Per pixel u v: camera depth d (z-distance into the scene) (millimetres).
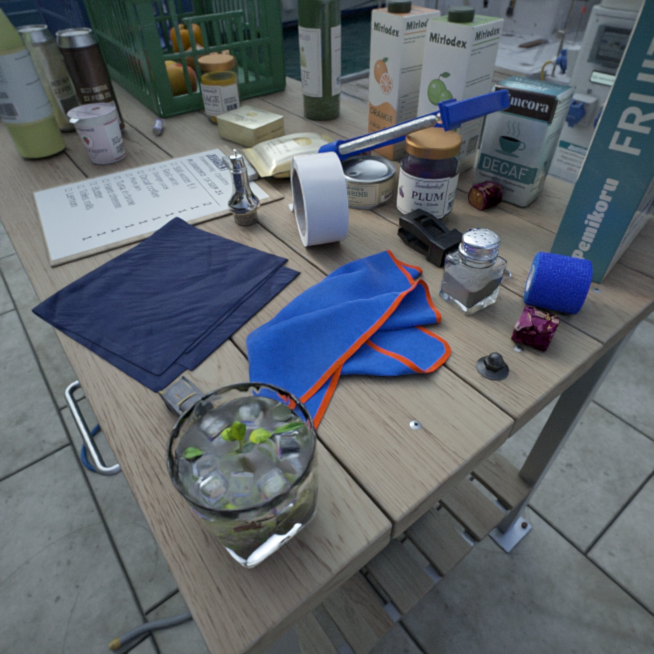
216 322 472
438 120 510
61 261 559
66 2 1118
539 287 447
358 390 407
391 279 511
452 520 1167
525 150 586
